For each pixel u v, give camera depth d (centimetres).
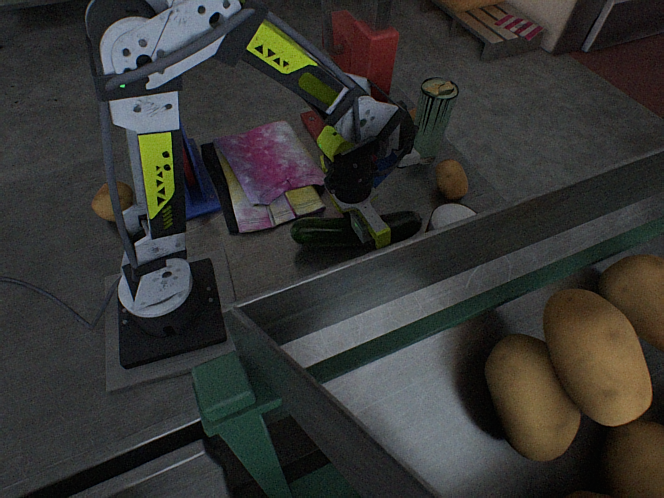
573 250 34.7
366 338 29.6
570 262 34.1
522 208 27.8
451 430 30.0
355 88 43.3
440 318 30.8
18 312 63.0
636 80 251.1
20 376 57.3
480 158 205.8
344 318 29.2
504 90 241.5
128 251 43.4
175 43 31.6
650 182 34.5
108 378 56.0
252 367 27.6
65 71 242.4
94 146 204.3
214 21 37.6
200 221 74.5
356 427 18.6
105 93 31.3
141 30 29.8
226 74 244.5
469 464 30.0
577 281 34.3
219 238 72.3
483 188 81.1
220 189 77.4
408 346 30.2
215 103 227.5
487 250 30.8
